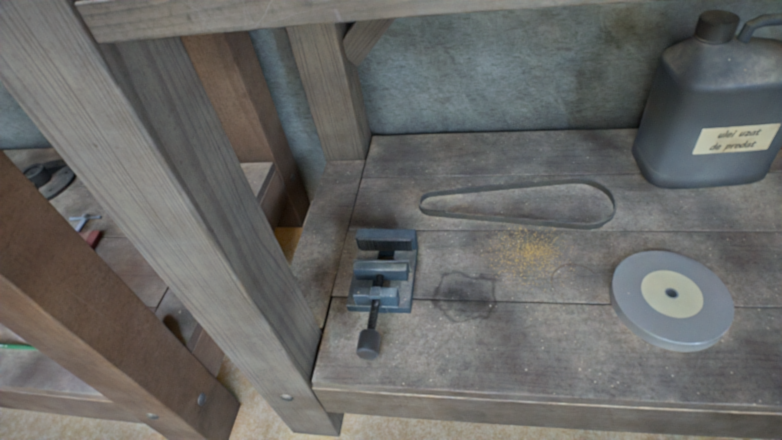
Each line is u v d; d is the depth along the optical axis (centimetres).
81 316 44.7
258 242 43.9
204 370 65.6
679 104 61.6
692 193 70.3
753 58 57.3
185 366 61.2
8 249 37.4
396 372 55.9
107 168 31.4
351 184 81.8
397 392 55.6
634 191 72.1
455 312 60.8
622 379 51.8
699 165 67.0
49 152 103.3
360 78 84.3
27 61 25.5
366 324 61.2
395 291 59.3
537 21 72.9
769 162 67.0
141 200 33.5
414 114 88.7
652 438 64.7
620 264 60.4
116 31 24.0
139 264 74.3
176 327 64.5
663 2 68.4
